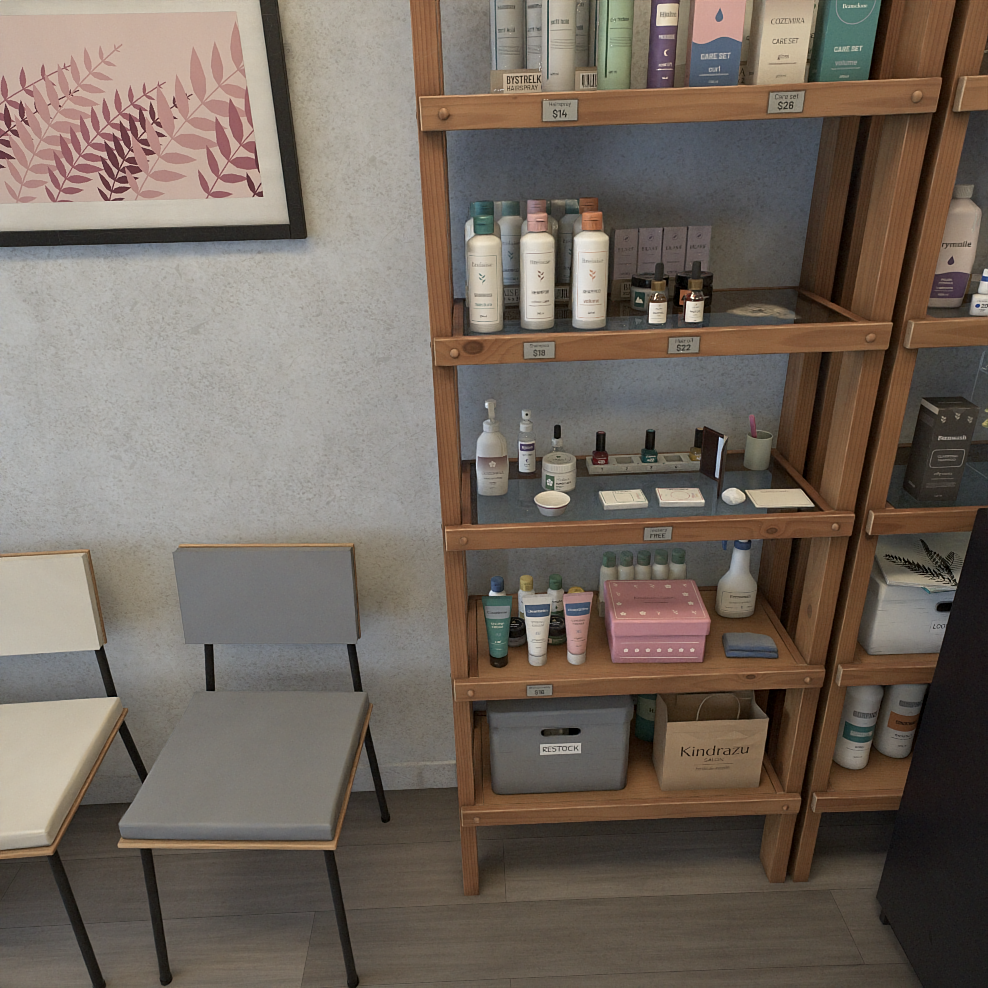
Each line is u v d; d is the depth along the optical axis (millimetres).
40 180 1498
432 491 1812
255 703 1830
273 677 2026
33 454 1747
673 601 1648
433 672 2034
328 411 1722
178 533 1841
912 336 1309
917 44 1156
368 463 1778
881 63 1362
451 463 1404
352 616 1771
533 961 1739
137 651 1980
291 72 1443
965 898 1448
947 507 1465
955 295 1369
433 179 1201
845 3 1158
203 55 1417
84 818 2136
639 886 1898
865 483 1464
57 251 1565
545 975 1711
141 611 1929
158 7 1385
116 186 1505
